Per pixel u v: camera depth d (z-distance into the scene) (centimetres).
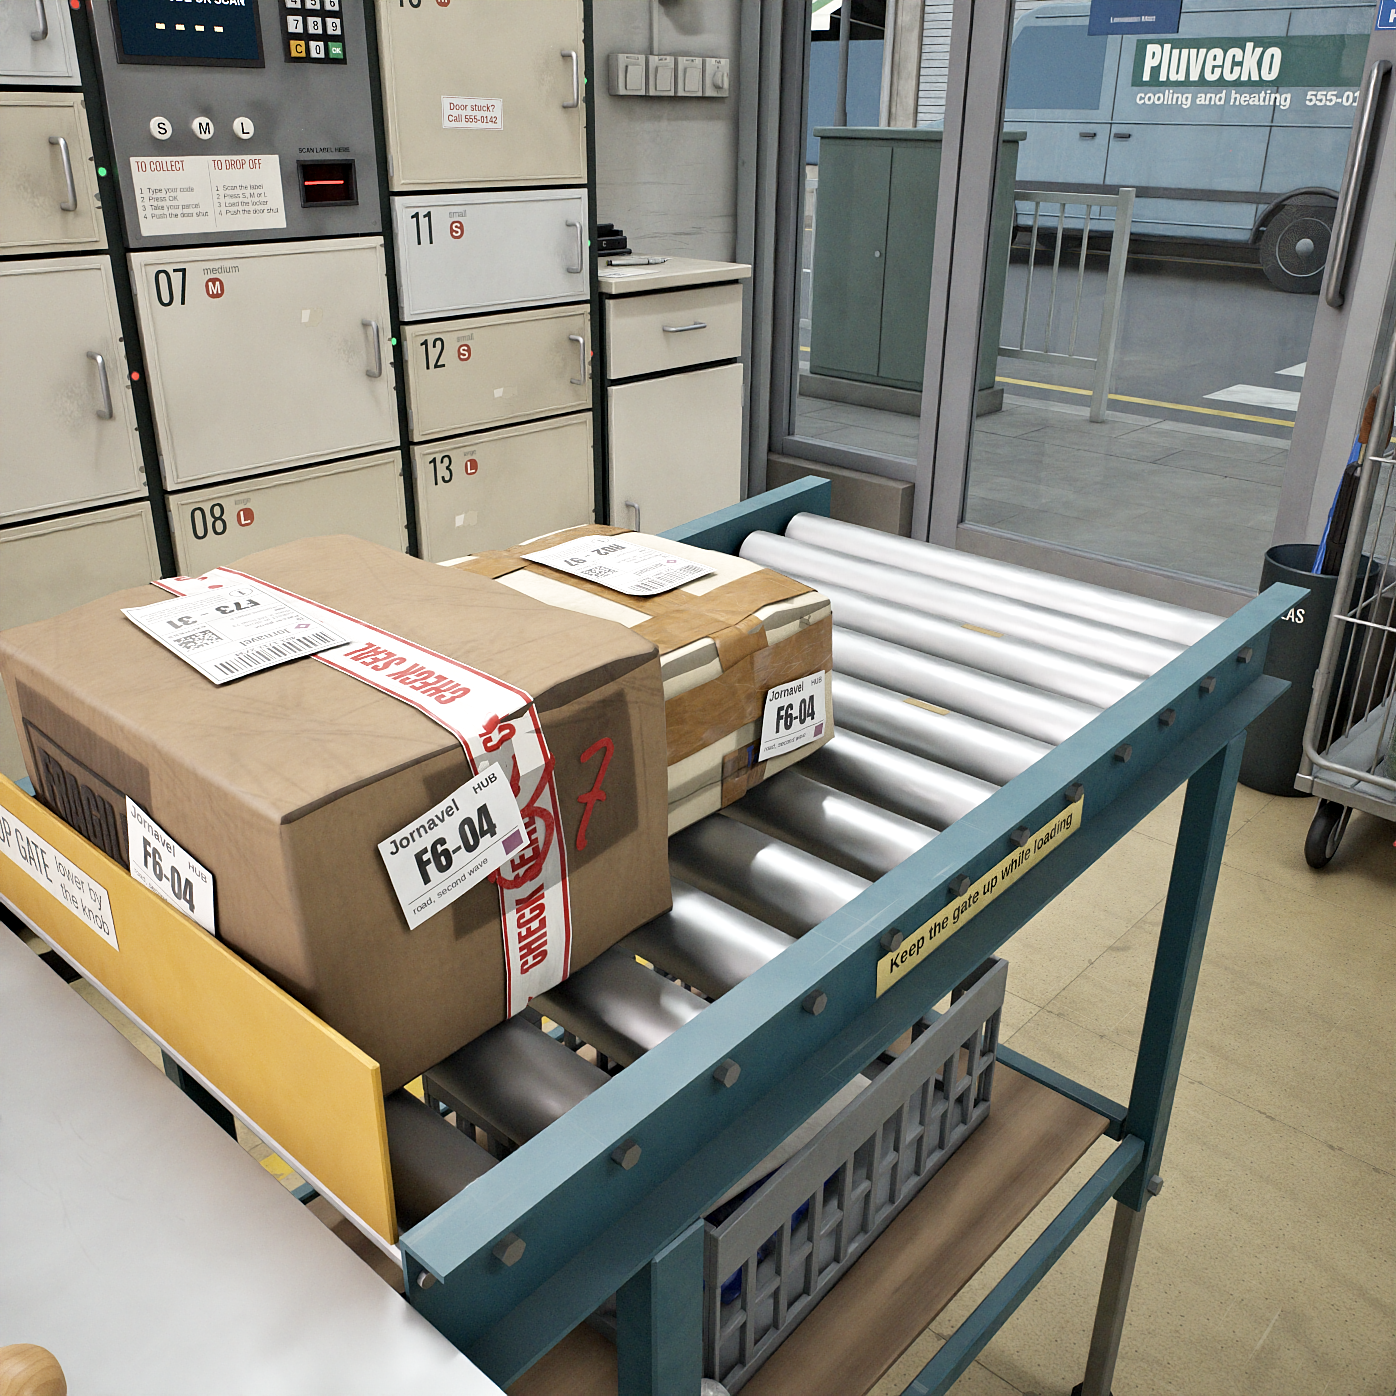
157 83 186.4
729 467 302.9
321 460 222.9
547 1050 63.5
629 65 307.9
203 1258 54.1
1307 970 208.4
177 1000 62.7
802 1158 92.0
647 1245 61.1
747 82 336.5
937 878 72.6
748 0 329.1
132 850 61.5
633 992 67.3
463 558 91.1
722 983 70.8
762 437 380.9
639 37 312.5
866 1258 105.4
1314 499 272.5
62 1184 57.7
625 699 64.9
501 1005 64.2
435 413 237.7
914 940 77.3
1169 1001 113.3
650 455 282.5
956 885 78.5
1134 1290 151.4
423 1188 56.6
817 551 123.5
